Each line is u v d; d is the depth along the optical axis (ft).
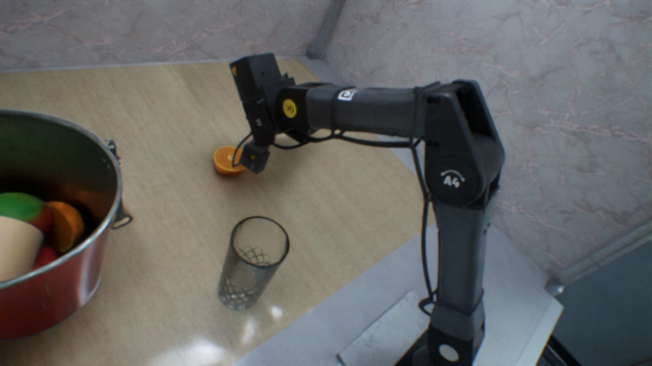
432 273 2.415
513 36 2.585
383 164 3.060
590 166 2.472
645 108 2.185
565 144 2.542
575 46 2.345
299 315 1.851
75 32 2.319
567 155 2.552
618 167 2.362
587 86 2.359
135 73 2.642
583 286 5.438
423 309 1.674
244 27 3.132
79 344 1.420
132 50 2.646
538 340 2.381
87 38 2.391
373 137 3.292
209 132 2.516
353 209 2.542
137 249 1.764
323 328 1.855
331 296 2.001
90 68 2.498
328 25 3.670
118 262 1.688
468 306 1.417
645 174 2.273
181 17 2.700
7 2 1.993
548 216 2.759
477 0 2.689
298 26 3.534
